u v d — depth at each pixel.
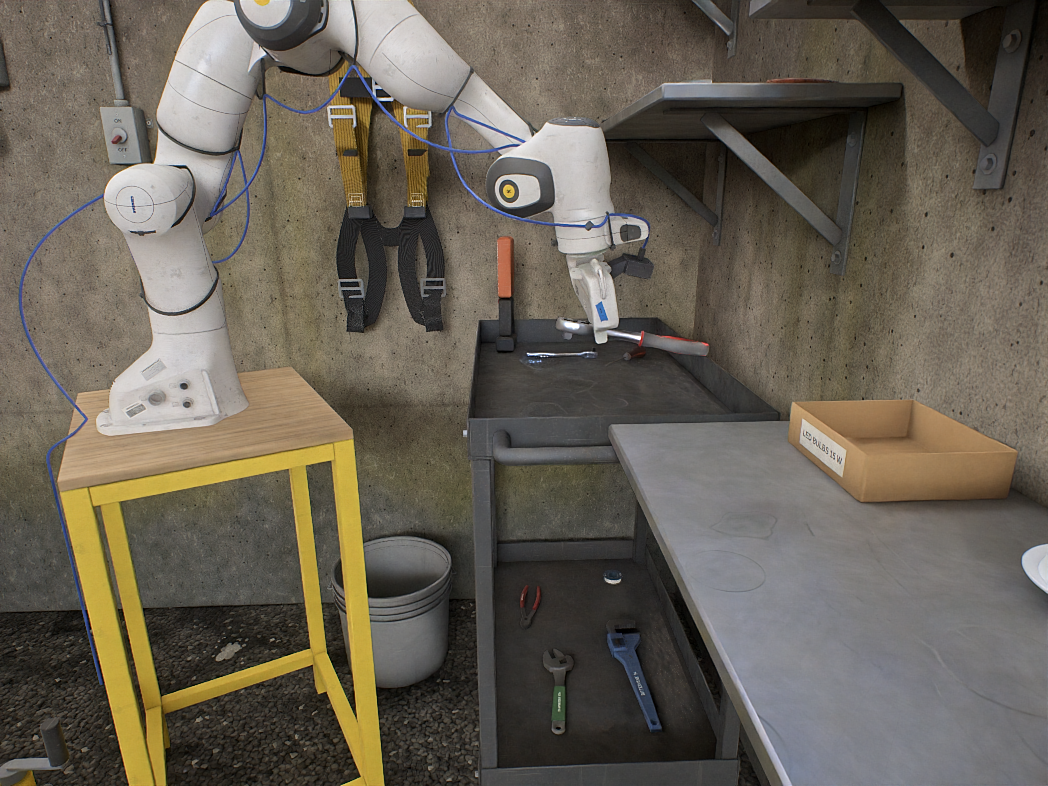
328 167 1.623
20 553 1.897
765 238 1.291
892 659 0.431
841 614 0.477
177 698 1.435
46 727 0.893
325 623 1.900
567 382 1.356
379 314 1.735
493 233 1.686
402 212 1.661
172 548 1.913
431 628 1.641
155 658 1.762
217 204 1.032
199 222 0.991
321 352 1.759
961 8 0.695
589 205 0.925
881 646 0.444
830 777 0.345
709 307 1.638
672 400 1.235
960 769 0.349
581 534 1.954
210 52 0.922
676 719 1.337
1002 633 0.456
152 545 1.907
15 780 0.912
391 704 1.598
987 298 0.710
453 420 1.832
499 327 1.609
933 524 0.605
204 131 0.956
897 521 0.611
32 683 1.674
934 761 0.354
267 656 1.766
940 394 0.789
